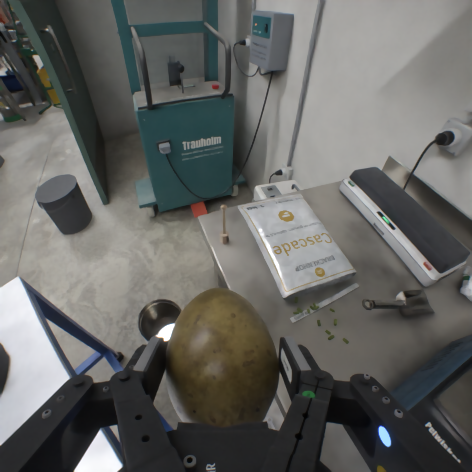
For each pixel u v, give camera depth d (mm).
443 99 550
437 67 540
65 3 1664
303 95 1059
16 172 2232
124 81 2253
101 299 1374
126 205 1907
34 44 1018
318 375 95
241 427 72
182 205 1723
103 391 88
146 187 1747
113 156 2394
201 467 57
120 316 1314
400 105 663
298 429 64
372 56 689
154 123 1217
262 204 620
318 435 61
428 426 247
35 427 65
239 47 1481
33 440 61
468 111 503
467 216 560
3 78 3571
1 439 347
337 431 325
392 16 597
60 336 1205
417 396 272
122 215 1833
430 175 645
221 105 1286
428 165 641
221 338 122
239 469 57
